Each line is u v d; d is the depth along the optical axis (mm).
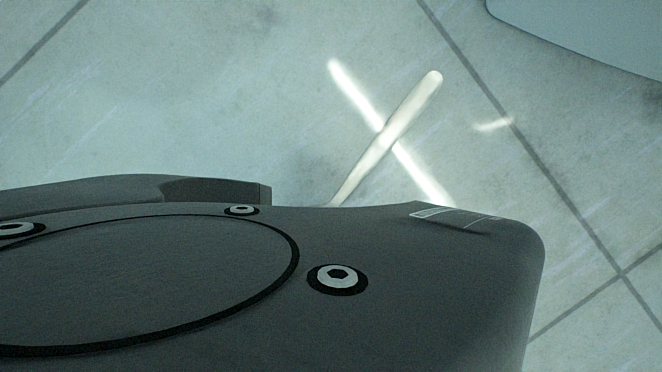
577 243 221
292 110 208
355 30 201
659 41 163
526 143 211
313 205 217
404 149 212
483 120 209
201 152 212
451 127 210
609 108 208
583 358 234
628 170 214
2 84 205
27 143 211
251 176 214
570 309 228
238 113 208
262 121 209
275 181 215
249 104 208
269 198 121
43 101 207
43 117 208
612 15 157
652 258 223
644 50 174
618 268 224
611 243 221
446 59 204
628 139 211
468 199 217
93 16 200
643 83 206
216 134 210
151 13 200
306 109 208
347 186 213
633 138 211
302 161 213
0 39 202
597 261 223
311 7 199
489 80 206
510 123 210
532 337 231
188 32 201
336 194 213
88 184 52
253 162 213
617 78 206
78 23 200
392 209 50
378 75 205
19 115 208
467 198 217
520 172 214
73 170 213
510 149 212
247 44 202
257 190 100
